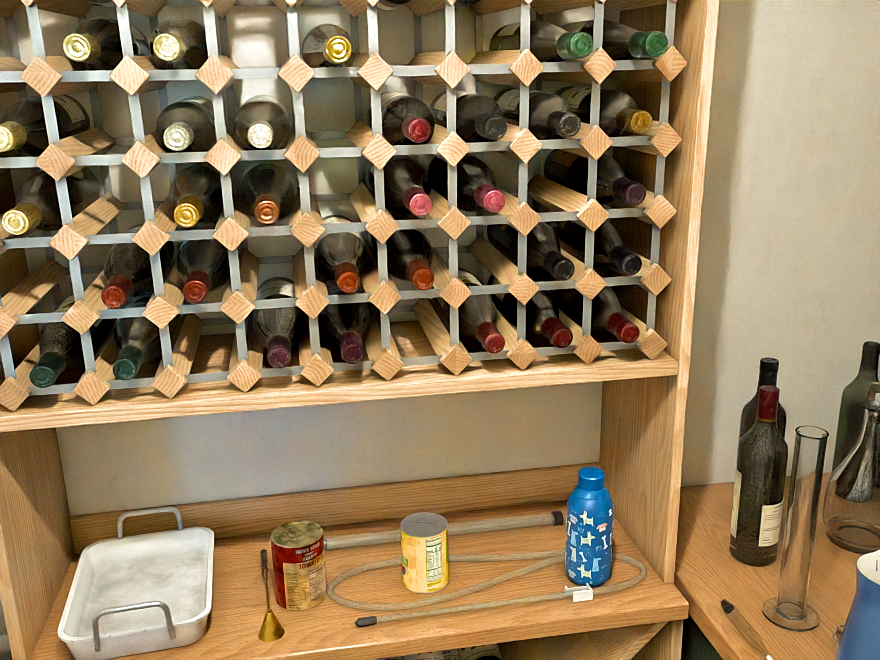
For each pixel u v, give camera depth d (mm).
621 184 1173
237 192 1301
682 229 1213
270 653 1230
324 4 1296
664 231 1272
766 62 1451
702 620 1313
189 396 1162
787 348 1628
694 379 1613
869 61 1483
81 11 1211
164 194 1347
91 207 1196
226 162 1072
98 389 1130
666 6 1123
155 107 1306
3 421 1110
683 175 1199
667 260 1268
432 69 1091
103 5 1188
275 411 1488
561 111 1141
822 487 1666
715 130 1472
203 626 1253
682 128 1192
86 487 1470
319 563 1321
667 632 1372
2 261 1231
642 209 1198
